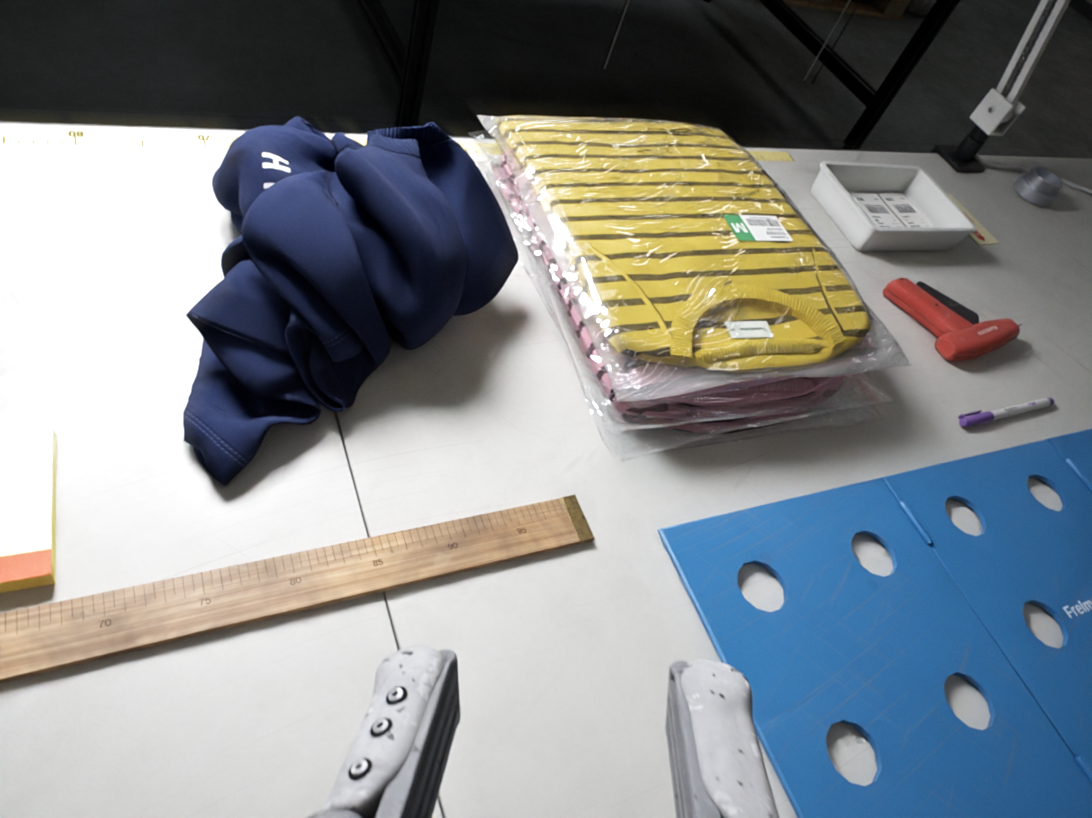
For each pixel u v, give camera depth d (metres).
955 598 0.595
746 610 0.534
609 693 0.477
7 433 0.457
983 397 0.784
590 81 2.771
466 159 0.600
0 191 0.586
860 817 0.465
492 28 2.808
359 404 0.558
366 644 0.453
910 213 0.978
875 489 0.645
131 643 0.412
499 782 0.427
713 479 0.611
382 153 0.560
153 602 0.428
